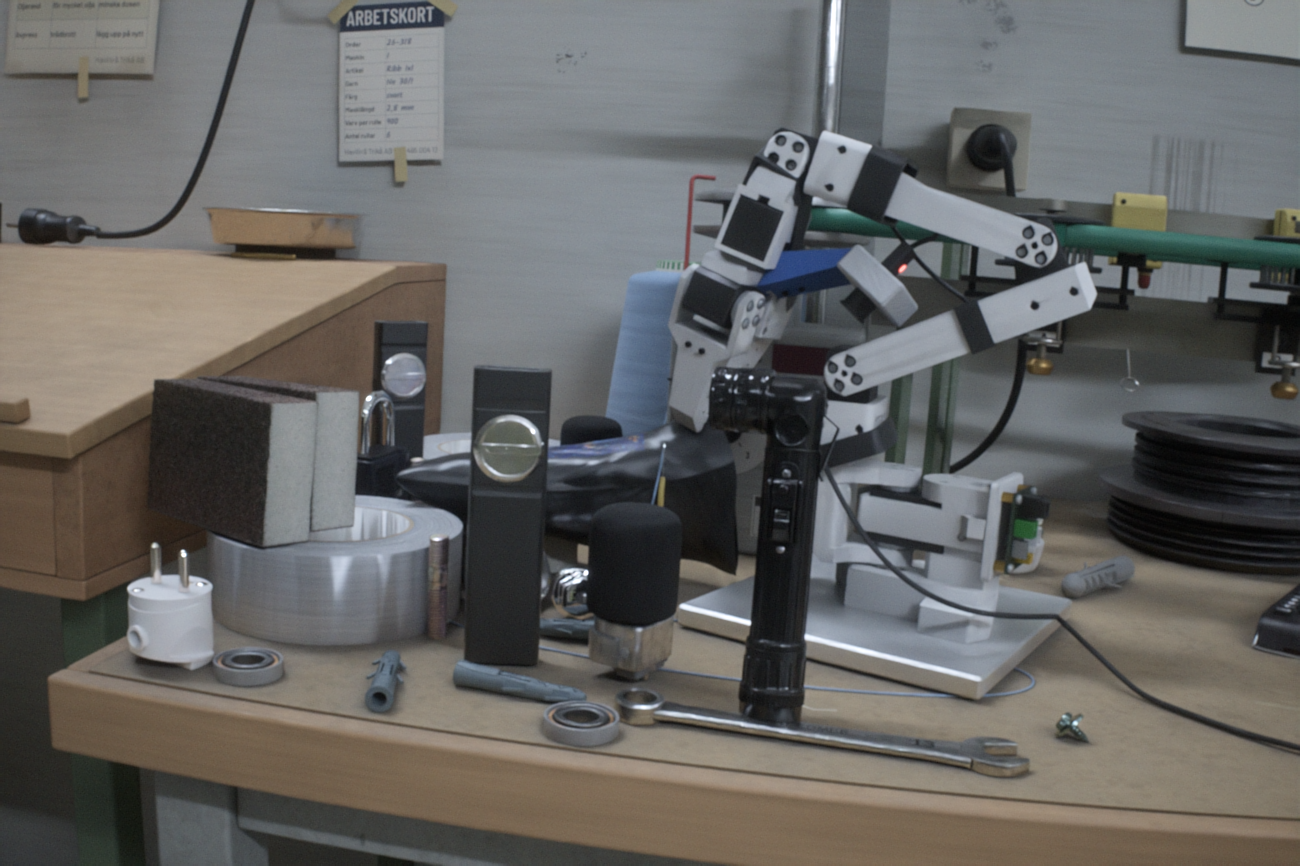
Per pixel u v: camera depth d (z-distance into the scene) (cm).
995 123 95.8
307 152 112.5
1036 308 58.3
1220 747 48.8
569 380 111.0
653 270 108.2
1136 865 41.8
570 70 107.0
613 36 105.9
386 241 112.3
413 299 103.0
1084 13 98.4
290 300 84.9
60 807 128.7
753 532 77.4
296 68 111.5
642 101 106.3
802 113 103.9
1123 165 99.6
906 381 80.5
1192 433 80.8
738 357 66.6
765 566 49.4
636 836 45.1
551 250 109.6
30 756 128.5
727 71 104.6
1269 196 97.6
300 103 111.9
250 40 111.9
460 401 113.2
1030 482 104.8
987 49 100.3
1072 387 103.1
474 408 53.0
